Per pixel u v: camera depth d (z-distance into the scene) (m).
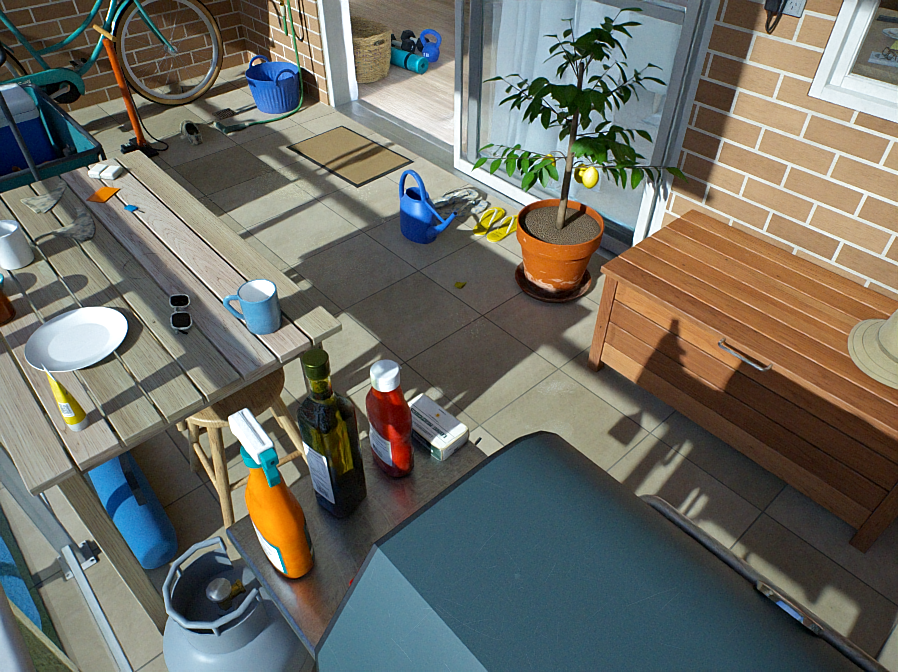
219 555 1.397
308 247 2.944
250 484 0.781
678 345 2.007
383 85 4.322
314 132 3.807
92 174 1.910
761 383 1.837
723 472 2.034
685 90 2.335
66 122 2.781
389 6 5.604
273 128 3.848
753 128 2.117
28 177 2.474
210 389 1.295
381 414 0.904
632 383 2.316
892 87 1.816
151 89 4.278
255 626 1.314
